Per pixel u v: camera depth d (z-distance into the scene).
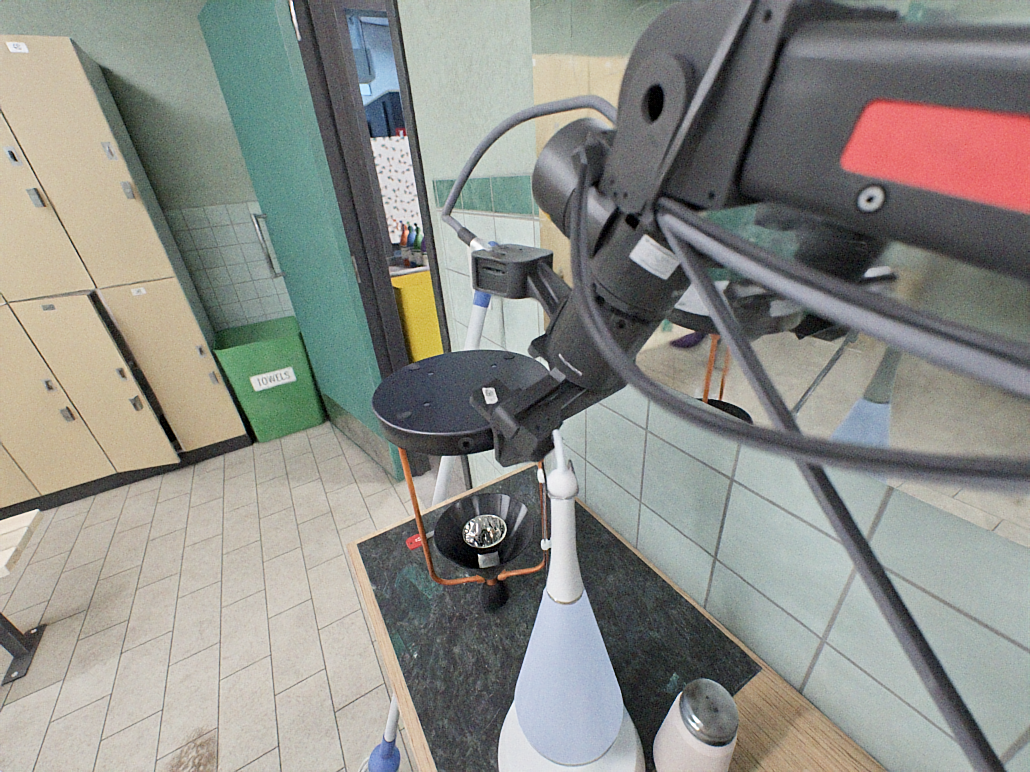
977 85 0.099
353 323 1.774
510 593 0.532
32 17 1.853
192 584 1.692
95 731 1.250
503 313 0.710
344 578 1.660
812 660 0.392
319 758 1.147
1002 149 0.099
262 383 2.446
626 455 0.539
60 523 2.081
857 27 0.117
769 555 0.397
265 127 1.679
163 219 2.257
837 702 0.382
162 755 1.182
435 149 0.746
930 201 0.111
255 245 2.565
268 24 1.344
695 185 0.167
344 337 1.920
